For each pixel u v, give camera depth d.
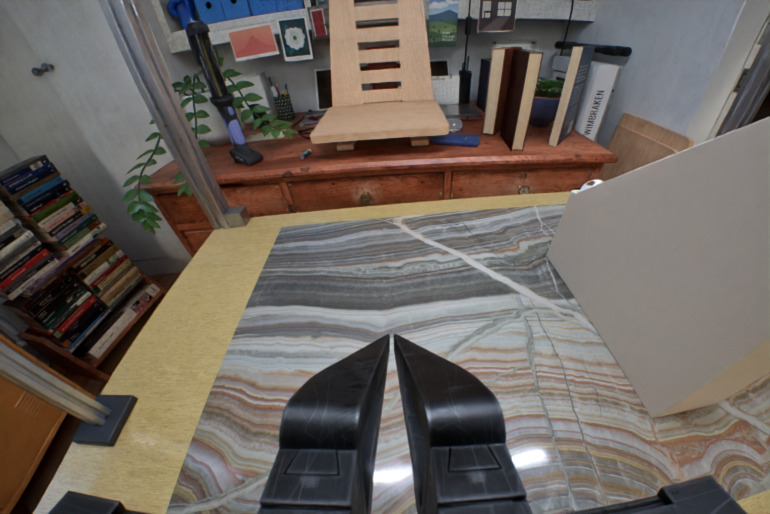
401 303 0.406
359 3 0.883
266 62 1.152
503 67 0.684
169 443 0.270
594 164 0.703
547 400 0.288
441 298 0.409
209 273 0.485
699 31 0.578
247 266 0.494
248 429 0.281
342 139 0.660
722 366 0.189
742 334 0.173
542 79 0.775
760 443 0.223
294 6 0.875
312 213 0.624
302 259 0.498
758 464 0.210
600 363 0.314
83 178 1.118
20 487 0.612
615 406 0.275
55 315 0.847
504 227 0.537
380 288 0.432
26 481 0.630
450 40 0.974
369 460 0.086
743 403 0.255
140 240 1.384
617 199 0.296
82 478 0.237
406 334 0.365
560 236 0.417
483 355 0.335
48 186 0.803
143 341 0.375
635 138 0.814
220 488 0.239
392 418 0.285
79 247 0.905
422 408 0.069
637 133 0.806
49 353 0.926
